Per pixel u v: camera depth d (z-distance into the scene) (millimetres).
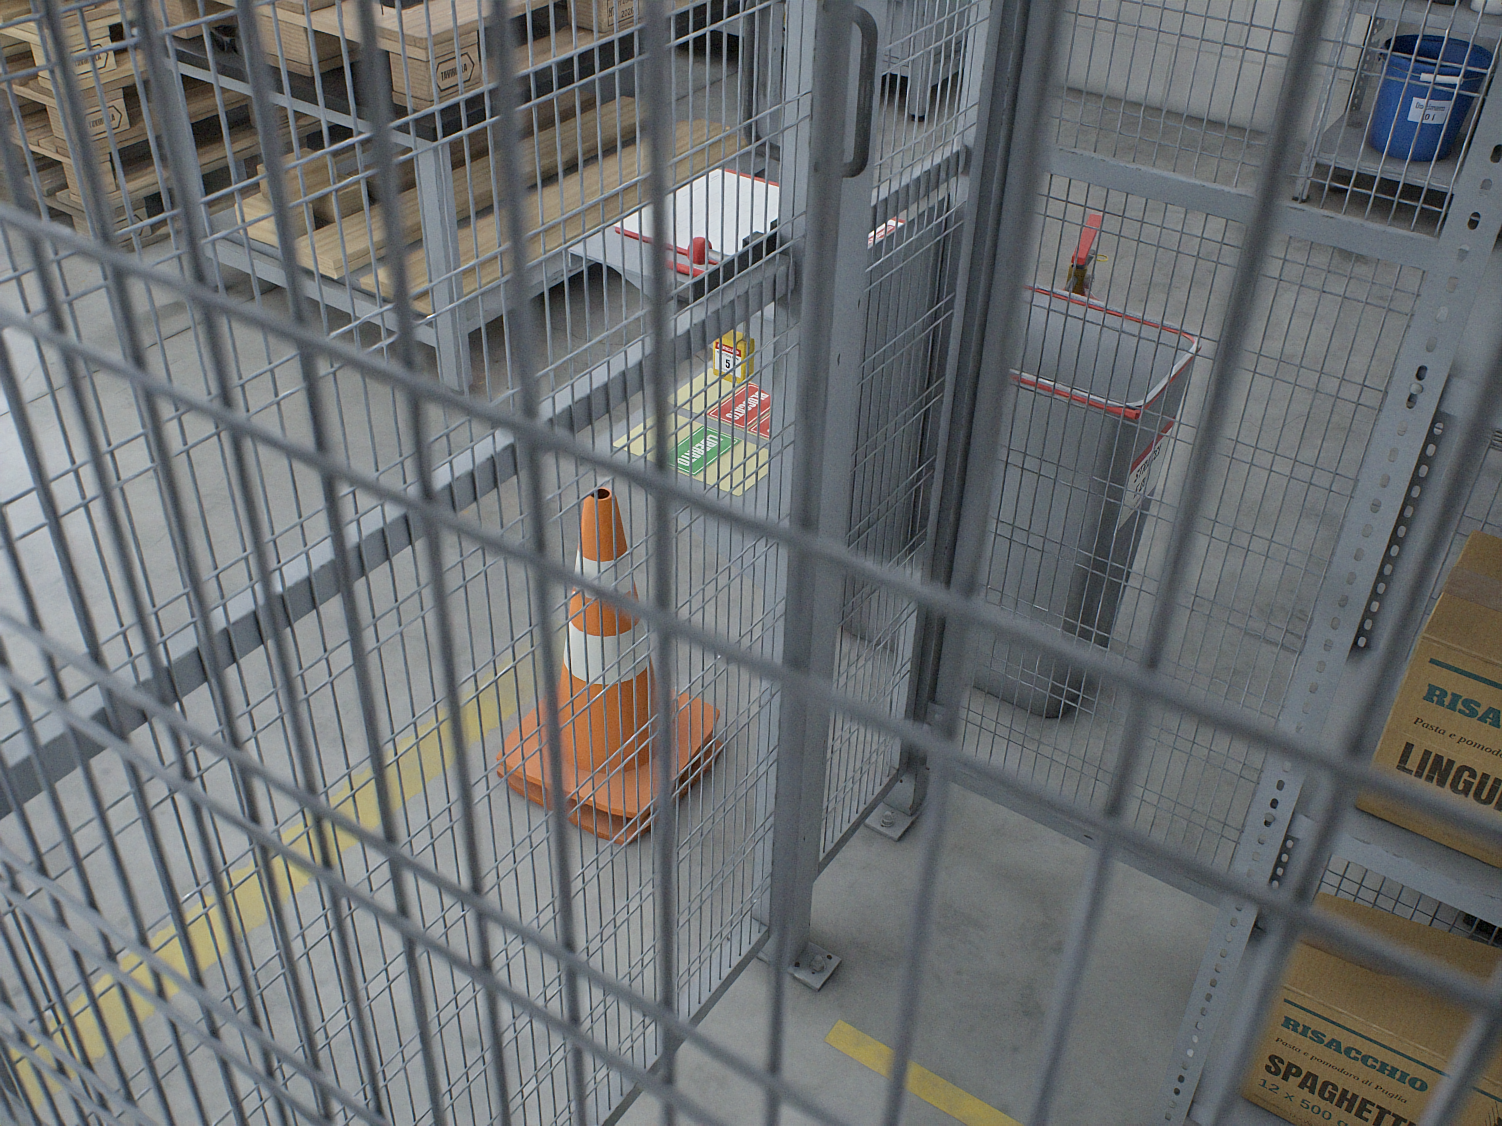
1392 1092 1581
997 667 2426
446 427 1017
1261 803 1437
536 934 265
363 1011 336
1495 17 3736
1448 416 1452
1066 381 2364
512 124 174
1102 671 160
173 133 213
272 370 865
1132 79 4731
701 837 1630
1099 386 2335
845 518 1652
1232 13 4461
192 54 3073
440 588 231
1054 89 134
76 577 308
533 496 206
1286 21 4386
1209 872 165
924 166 1535
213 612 925
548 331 1074
